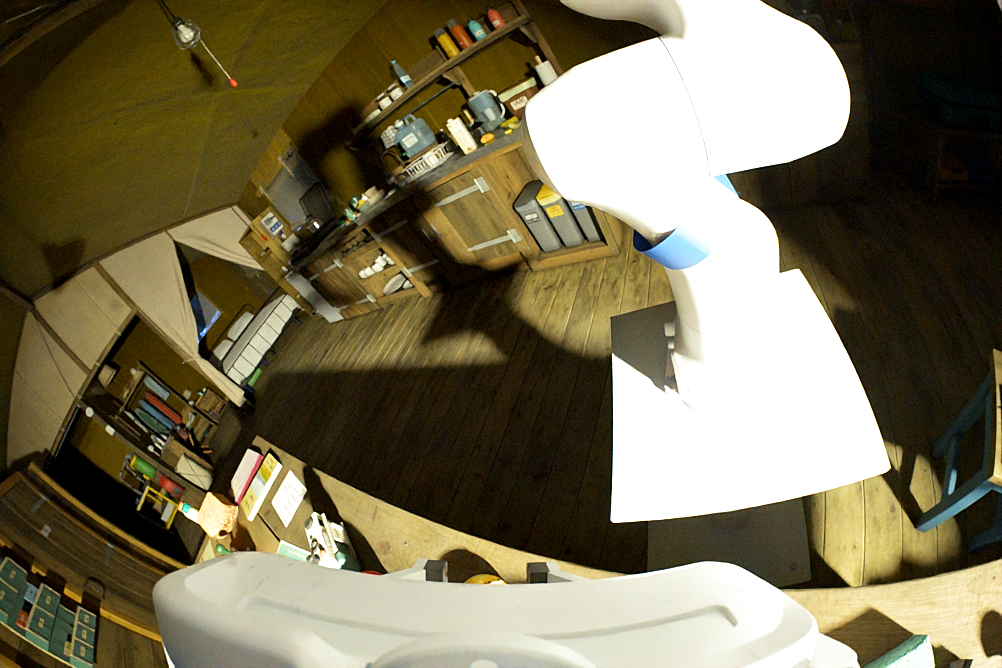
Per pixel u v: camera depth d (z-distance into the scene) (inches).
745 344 10.91
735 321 10.27
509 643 2.08
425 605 3.45
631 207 8.75
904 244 33.44
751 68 4.76
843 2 22.05
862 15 20.24
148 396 143.30
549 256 84.62
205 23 31.60
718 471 12.98
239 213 144.14
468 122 84.52
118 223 74.05
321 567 4.07
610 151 7.47
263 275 198.30
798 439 11.52
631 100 6.47
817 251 45.59
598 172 8.12
